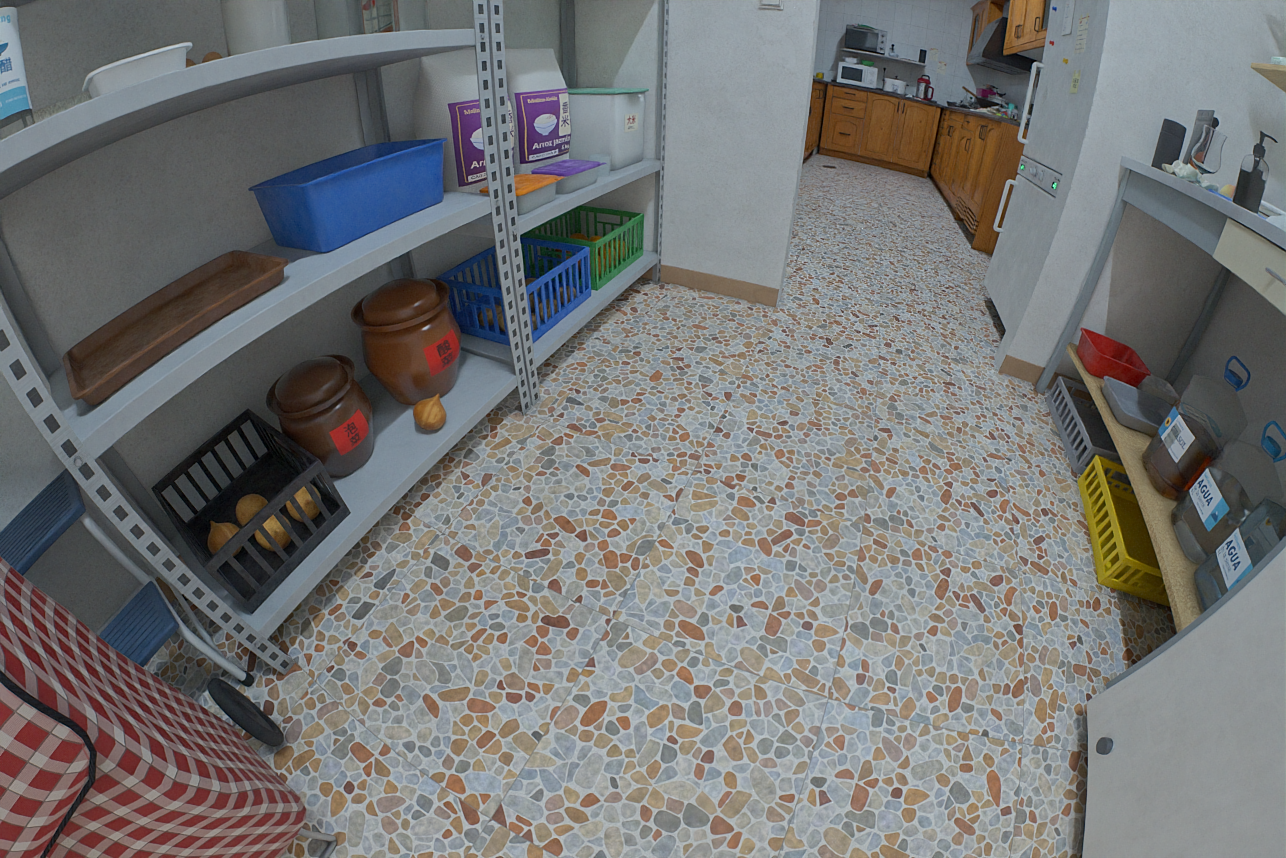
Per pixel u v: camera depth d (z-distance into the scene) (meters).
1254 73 0.410
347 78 0.820
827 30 4.342
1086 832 0.349
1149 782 0.294
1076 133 0.950
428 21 0.935
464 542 0.928
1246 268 0.405
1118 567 0.720
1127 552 0.808
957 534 0.927
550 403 1.287
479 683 0.698
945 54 3.885
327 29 0.714
